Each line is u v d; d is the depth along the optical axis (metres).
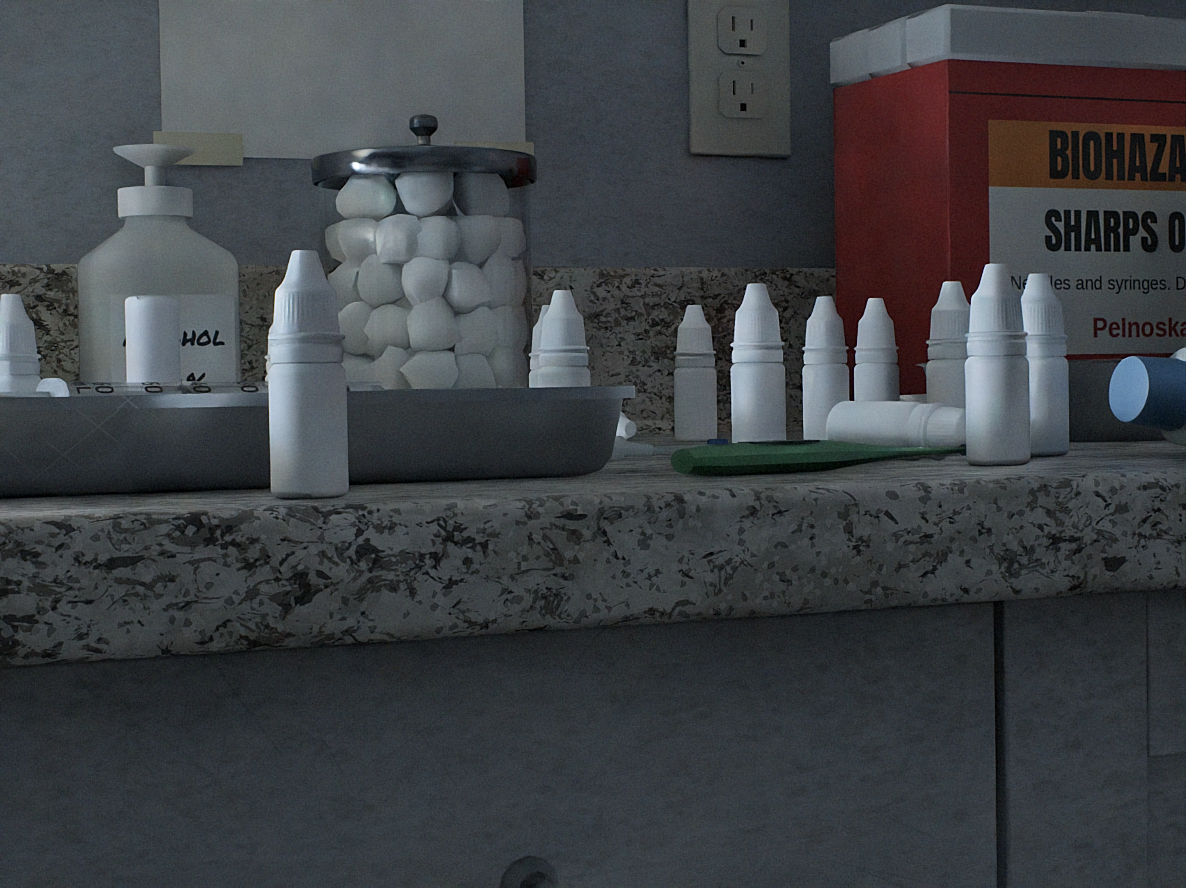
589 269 1.270
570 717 0.637
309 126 1.218
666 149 1.310
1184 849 0.738
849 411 0.816
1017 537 0.657
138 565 0.550
